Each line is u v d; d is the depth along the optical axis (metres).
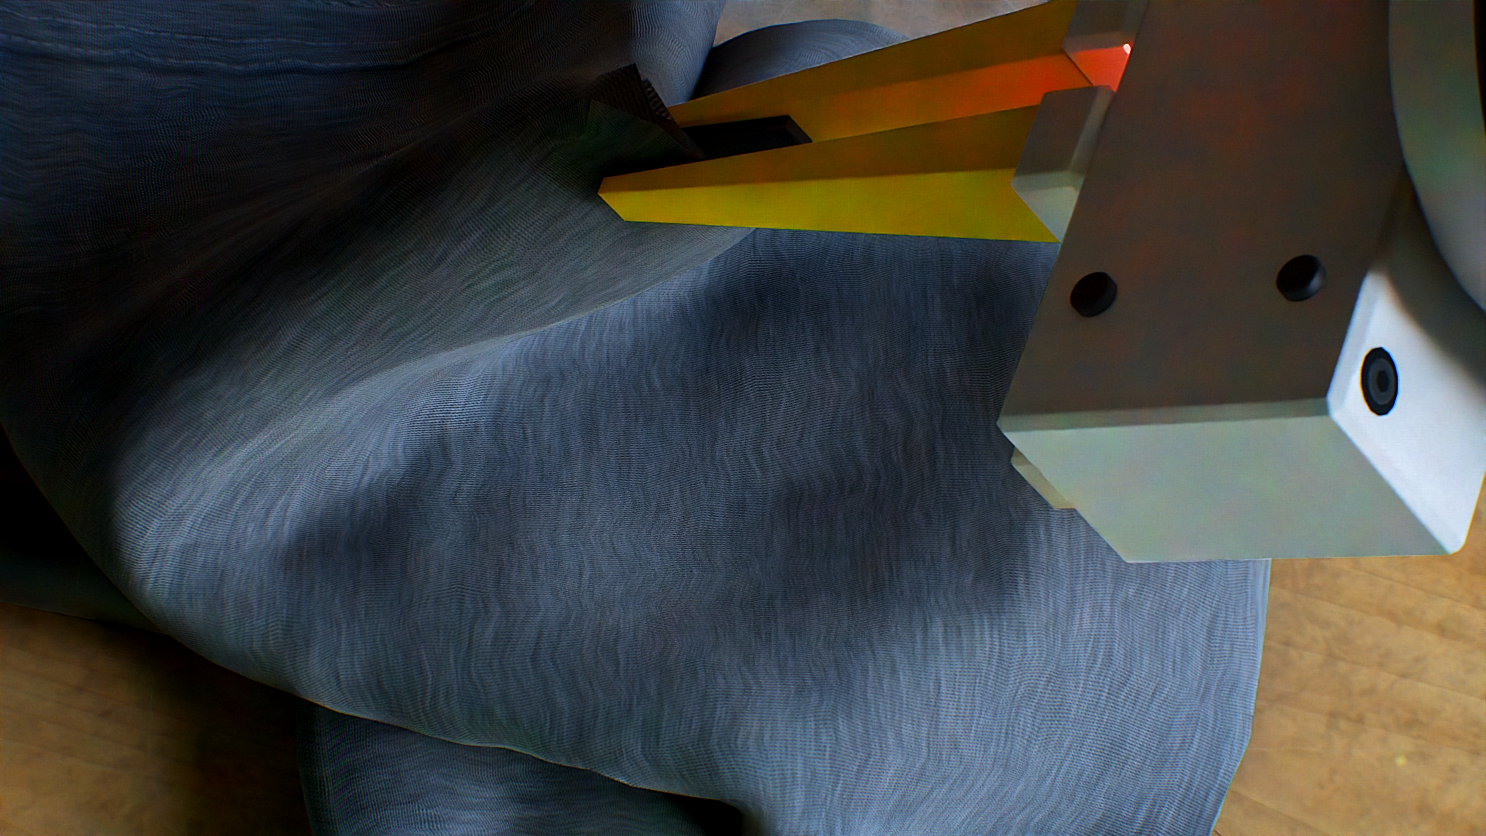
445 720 0.629
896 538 0.644
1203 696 0.649
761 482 0.658
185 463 0.633
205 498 0.640
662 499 0.657
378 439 0.661
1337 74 0.510
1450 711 0.678
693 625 0.630
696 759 0.615
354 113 0.702
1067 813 0.646
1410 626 0.686
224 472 0.639
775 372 0.671
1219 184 0.511
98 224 0.683
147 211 0.684
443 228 0.617
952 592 0.633
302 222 0.631
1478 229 0.491
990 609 0.631
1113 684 0.641
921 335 0.669
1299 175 0.504
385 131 0.693
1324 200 0.499
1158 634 0.644
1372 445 0.484
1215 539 0.516
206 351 0.629
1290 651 0.683
